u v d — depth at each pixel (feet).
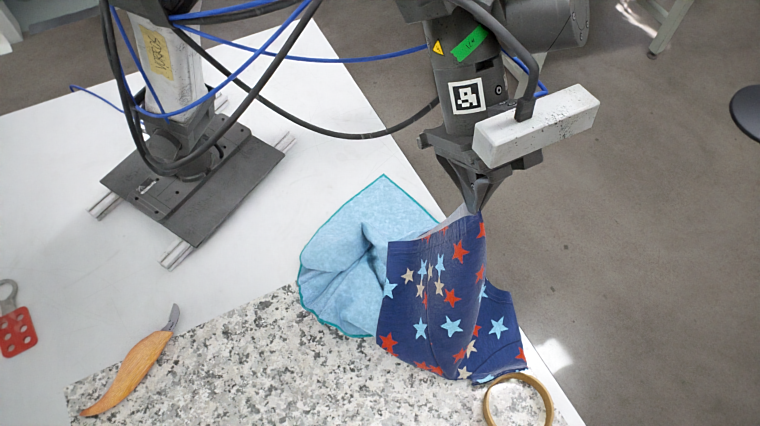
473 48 1.292
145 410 2.093
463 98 1.351
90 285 2.357
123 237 2.483
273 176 2.680
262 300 2.339
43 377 2.150
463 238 1.776
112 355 2.202
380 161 2.745
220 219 2.447
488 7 1.155
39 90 6.171
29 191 2.599
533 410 2.130
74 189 2.611
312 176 2.686
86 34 6.665
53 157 2.706
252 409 2.105
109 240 2.473
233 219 2.547
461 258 1.808
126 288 2.354
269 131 2.828
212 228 2.422
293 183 2.662
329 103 2.939
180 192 2.478
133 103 2.016
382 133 1.732
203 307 2.318
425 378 2.184
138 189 2.479
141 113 2.048
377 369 2.197
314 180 2.674
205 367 2.184
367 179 2.685
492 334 2.268
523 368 2.095
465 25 1.269
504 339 2.247
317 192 2.638
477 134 1.178
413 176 2.702
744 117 6.126
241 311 2.310
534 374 2.203
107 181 2.537
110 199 2.511
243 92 2.965
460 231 1.788
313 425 2.080
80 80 6.266
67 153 2.721
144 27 1.670
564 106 1.194
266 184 2.655
